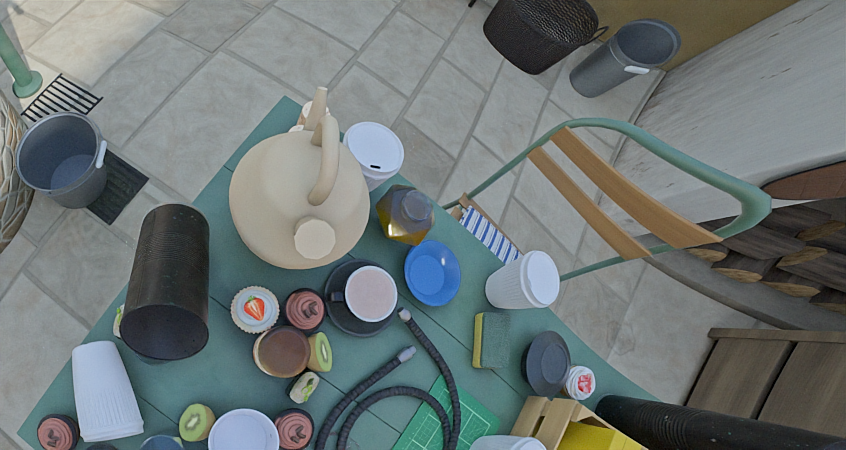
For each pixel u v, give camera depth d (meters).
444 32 1.669
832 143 1.001
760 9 1.479
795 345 1.280
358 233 0.515
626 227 1.405
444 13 1.698
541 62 1.667
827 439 0.434
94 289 1.395
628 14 1.607
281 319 0.642
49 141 1.337
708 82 1.438
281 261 0.521
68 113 1.242
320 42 1.610
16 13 1.627
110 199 1.461
